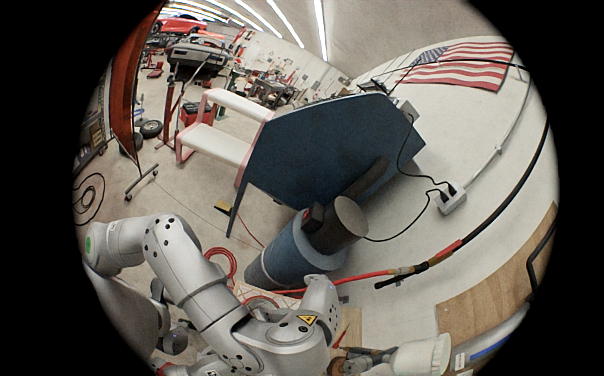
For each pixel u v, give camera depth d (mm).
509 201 135
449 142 477
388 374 159
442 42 608
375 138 522
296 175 665
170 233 90
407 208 578
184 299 62
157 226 85
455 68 444
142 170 786
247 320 93
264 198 1732
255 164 644
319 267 462
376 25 1193
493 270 140
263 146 585
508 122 156
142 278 386
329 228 448
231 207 1355
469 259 236
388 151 548
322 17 1681
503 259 122
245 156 1400
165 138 1093
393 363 104
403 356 106
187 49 1356
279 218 1676
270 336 73
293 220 546
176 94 1729
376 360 137
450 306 197
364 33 1664
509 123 152
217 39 2159
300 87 6997
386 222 652
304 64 6512
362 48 2415
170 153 1155
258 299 305
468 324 107
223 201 1308
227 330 63
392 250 536
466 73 364
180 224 107
